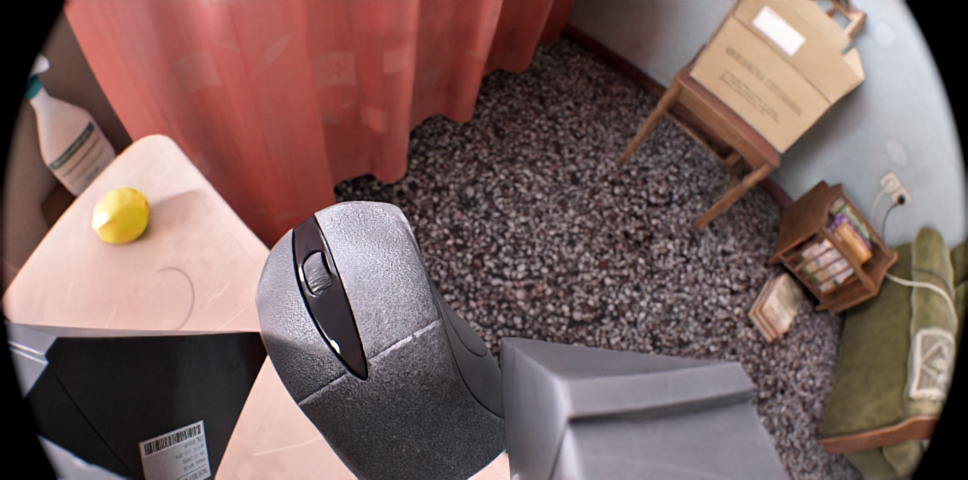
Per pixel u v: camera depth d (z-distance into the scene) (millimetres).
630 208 1391
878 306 1127
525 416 75
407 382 111
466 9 983
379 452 111
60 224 300
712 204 1488
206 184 361
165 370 77
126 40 345
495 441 121
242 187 773
